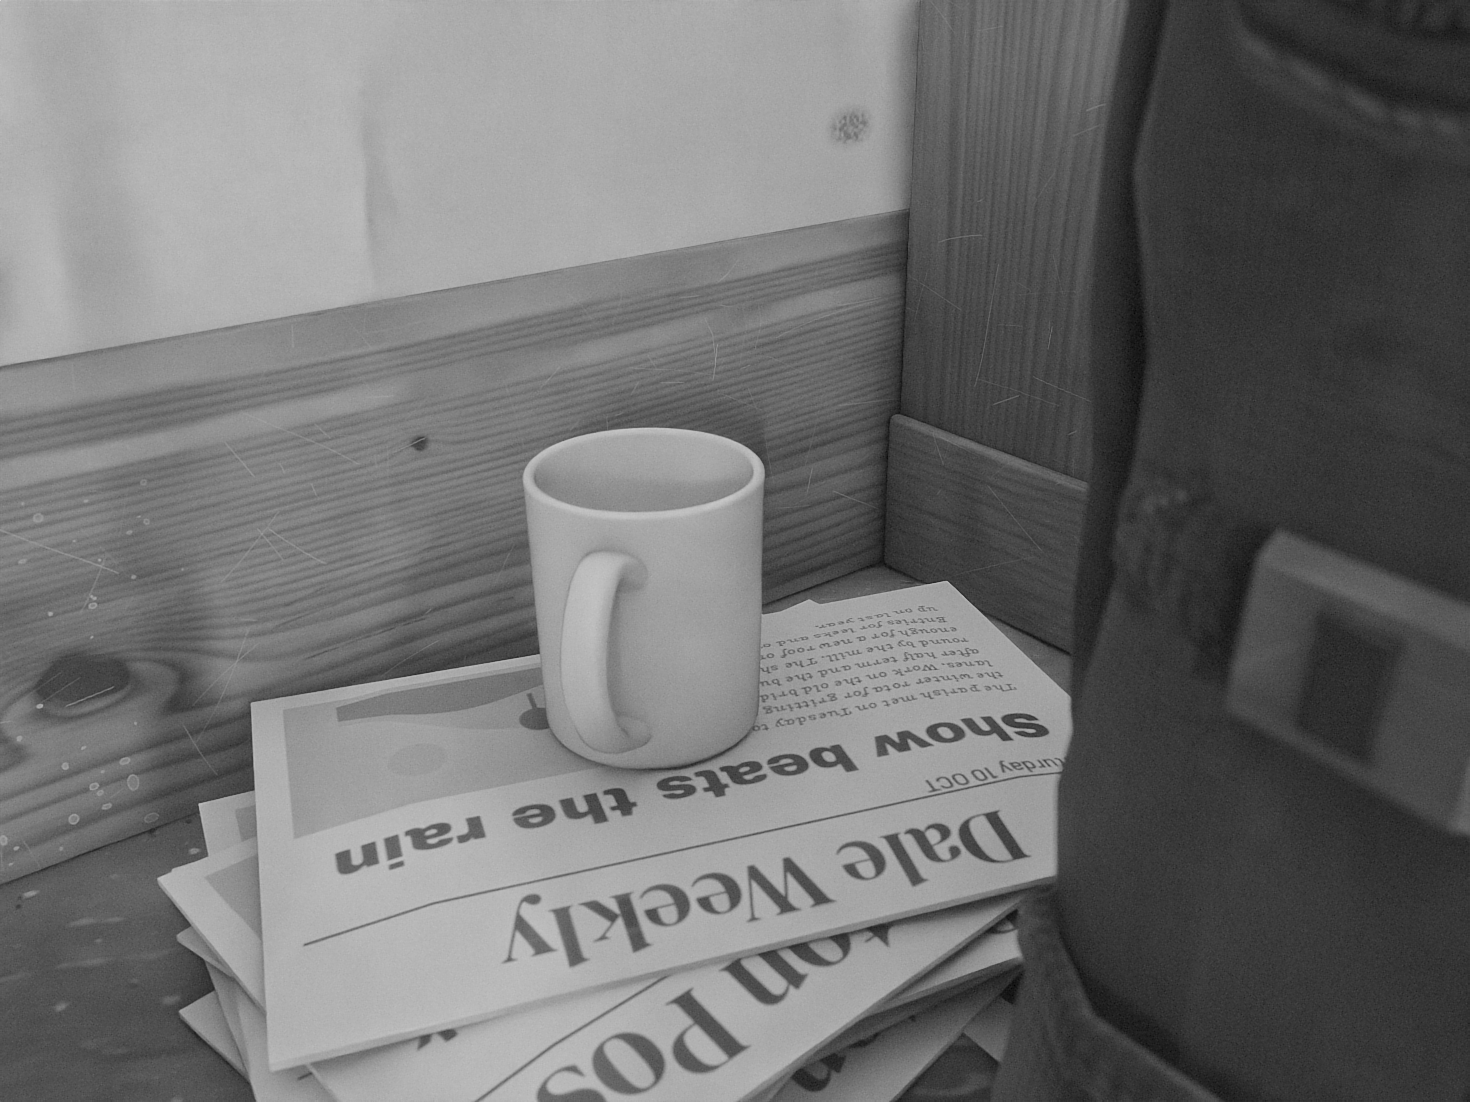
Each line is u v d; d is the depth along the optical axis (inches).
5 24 16.83
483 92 20.95
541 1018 14.71
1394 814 6.64
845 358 26.47
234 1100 16.09
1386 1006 6.94
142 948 18.41
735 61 23.59
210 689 20.57
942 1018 16.91
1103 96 21.97
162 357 18.94
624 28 22.07
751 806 17.56
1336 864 6.97
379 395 20.80
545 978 15.05
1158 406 7.64
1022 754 18.67
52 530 18.39
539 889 16.10
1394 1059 7.00
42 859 19.83
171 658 20.03
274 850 17.16
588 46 21.78
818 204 25.80
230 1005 16.72
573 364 22.66
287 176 19.55
